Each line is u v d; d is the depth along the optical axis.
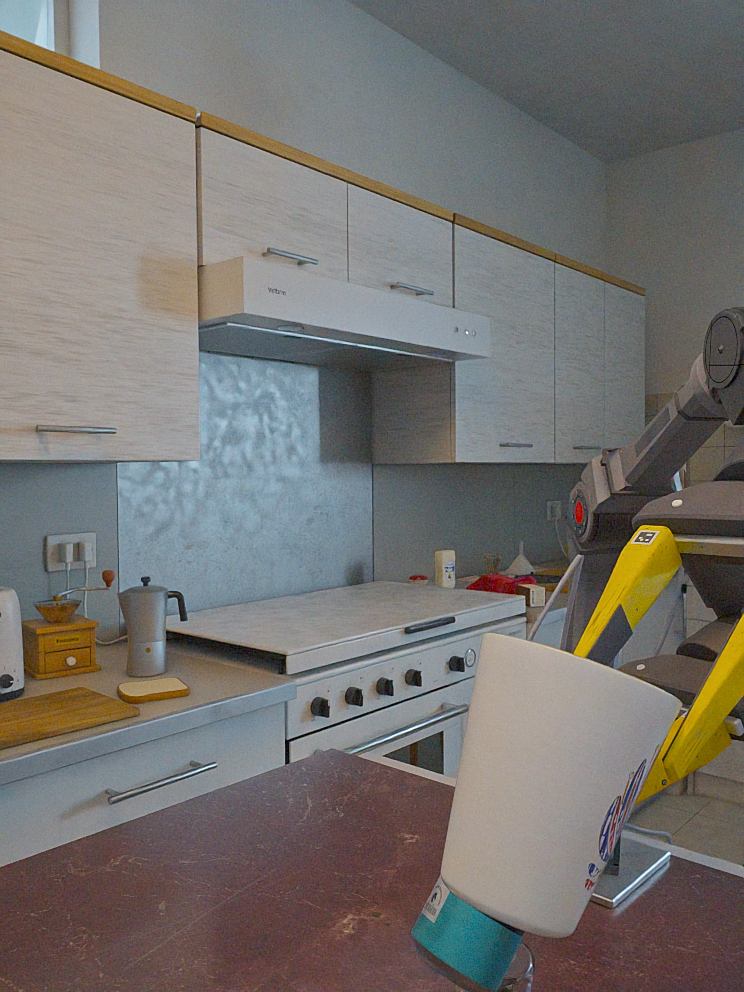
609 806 0.305
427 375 2.483
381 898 0.836
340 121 2.508
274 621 1.907
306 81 2.397
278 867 0.904
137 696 1.409
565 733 0.303
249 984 0.698
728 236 3.540
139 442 1.612
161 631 1.617
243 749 1.501
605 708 0.303
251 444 2.252
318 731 1.676
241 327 1.770
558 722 0.304
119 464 1.945
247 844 0.960
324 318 1.813
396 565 2.734
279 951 0.746
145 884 0.869
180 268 1.678
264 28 2.272
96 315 1.538
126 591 1.603
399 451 2.563
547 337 2.826
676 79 3.049
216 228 1.746
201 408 2.123
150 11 1.997
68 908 0.822
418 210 2.272
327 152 2.468
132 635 1.600
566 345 2.931
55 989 0.693
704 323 3.617
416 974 0.710
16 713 1.312
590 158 3.768
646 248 3.776
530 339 2.740
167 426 1.661
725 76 3.029
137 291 1.603
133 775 1.327
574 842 0.301
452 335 2.181
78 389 1.512
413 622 1.889
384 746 1.806
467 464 3.040
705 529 0.444
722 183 3.550
